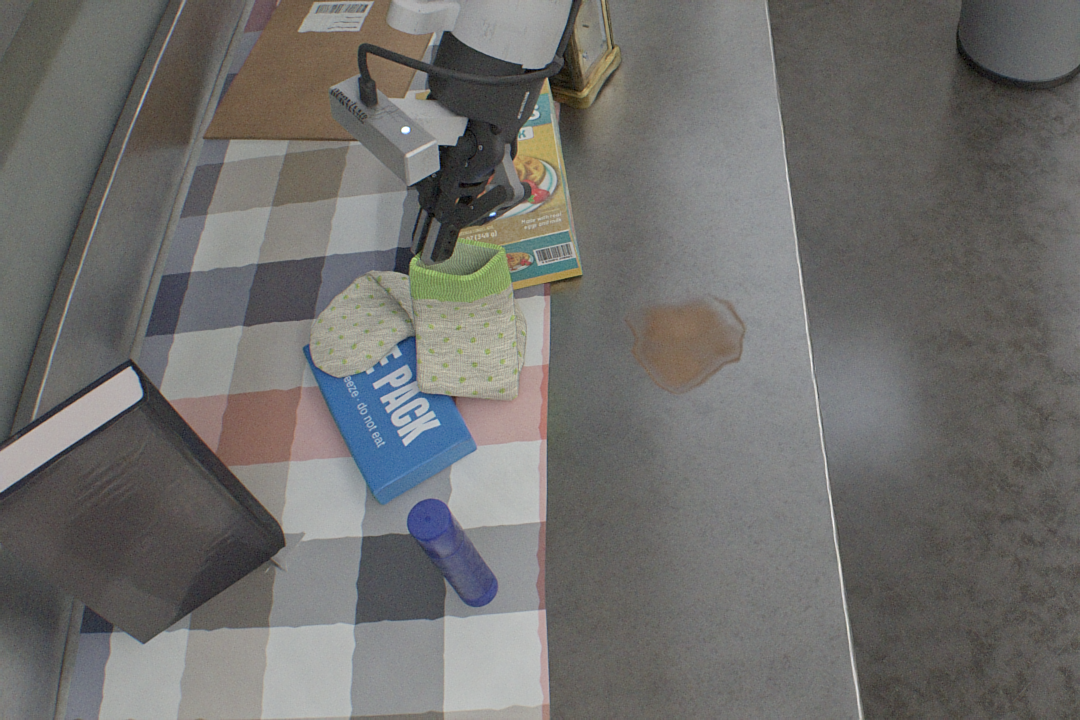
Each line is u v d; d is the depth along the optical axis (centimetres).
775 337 85.8
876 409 184.1
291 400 80.3
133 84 88.1
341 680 67.8
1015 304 198.0
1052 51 223.4
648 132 98.3
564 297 87.2
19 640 61.4
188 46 95.2
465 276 73.7
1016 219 209.9
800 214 208.4
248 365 81.9
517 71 65.5
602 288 87.9
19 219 69.6
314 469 76.9
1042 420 184.0
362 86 61.5
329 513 74.9
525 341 84.2
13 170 69.0
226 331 83.7
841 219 208.1
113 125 84.4
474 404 81.0
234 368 81.7
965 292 199.1
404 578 72.4
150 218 87.0
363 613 70.7
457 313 78.8
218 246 88.9
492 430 79.7
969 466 178.4
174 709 65.3
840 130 222.0
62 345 71.6
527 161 87.4
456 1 64.1
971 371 189.2
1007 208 211.4
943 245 205.3
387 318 81.1
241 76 101.4
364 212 91.7
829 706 69.1
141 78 87.7
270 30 105.7
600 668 69.8
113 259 80.2
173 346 82.6
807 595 73.5
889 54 236.3
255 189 93.0
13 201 68.9
